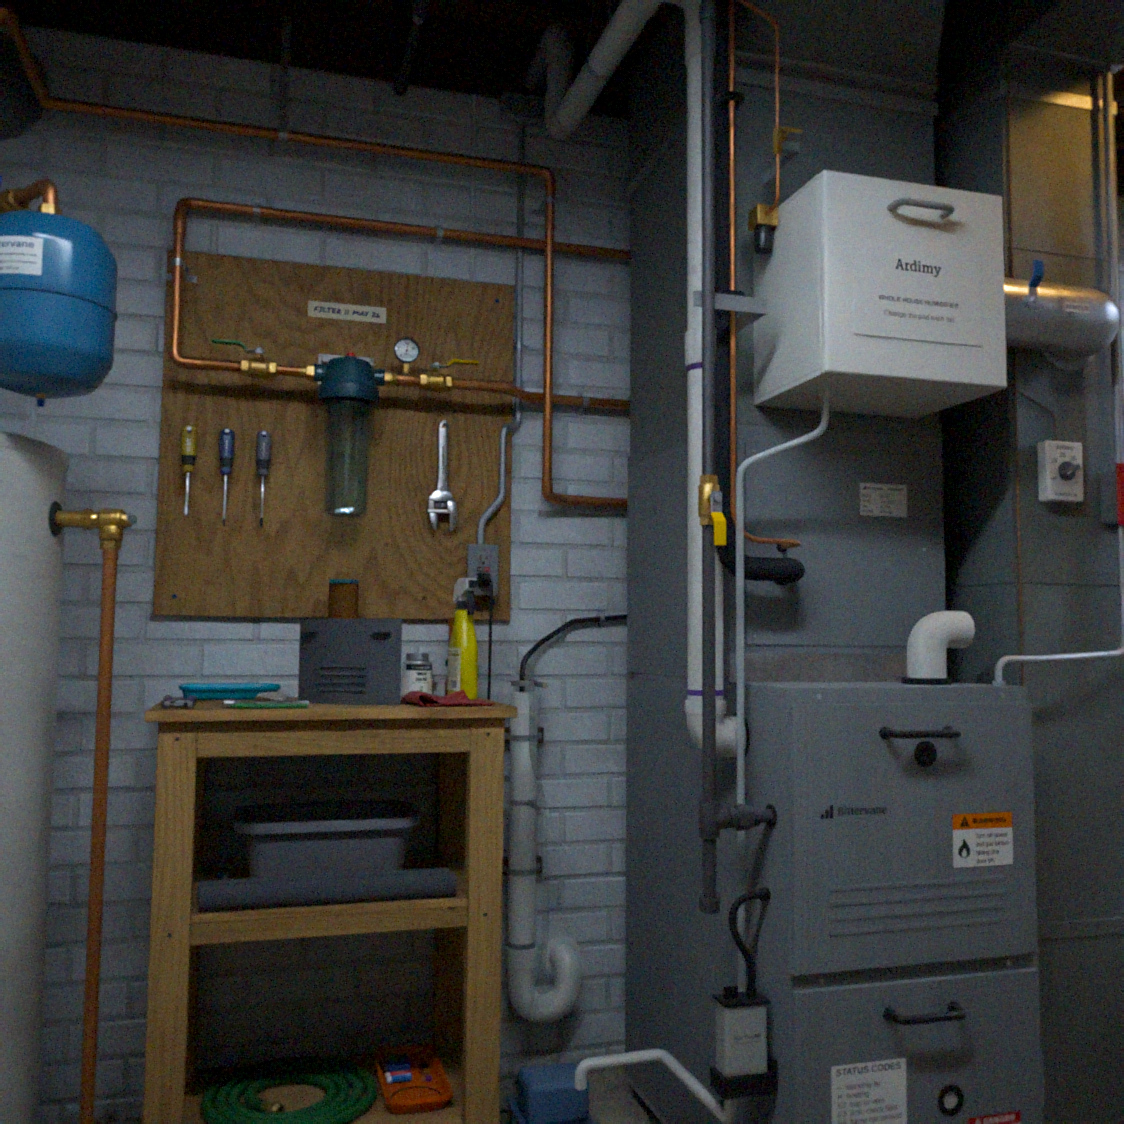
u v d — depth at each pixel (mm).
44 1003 2077
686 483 2034
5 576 1612
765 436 1878
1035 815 1858
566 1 2172
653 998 2119
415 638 2335
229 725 1825
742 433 1866
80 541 2156
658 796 2125
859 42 1882
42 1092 2065
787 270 1773
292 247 2321
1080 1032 1852
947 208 1686
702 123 1712
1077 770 1890
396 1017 2265
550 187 2414
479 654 2373
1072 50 1955
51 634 1730
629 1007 2250
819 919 1597
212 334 2240
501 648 2389
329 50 2539
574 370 2487
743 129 1915
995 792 1701
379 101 2403
